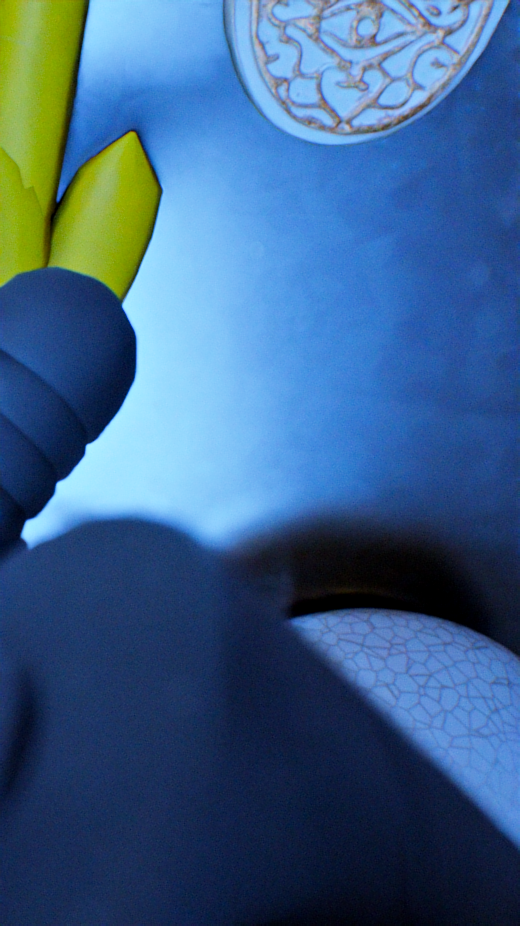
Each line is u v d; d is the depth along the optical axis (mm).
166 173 236
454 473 267
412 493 271
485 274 241
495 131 225
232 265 246
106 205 228
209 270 247
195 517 281
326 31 210
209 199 238
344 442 266
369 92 215
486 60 218
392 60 212
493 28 207
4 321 73
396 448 265
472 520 273
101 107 231
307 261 243
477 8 205
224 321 253
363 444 265
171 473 275
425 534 277
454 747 226
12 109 218
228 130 230
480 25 206
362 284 245
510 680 244
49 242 234
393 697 236
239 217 240
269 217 239
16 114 218
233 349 256
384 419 261
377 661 243
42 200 227
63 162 237
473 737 228
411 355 252
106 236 231
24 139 220
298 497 275
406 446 264
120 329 75
